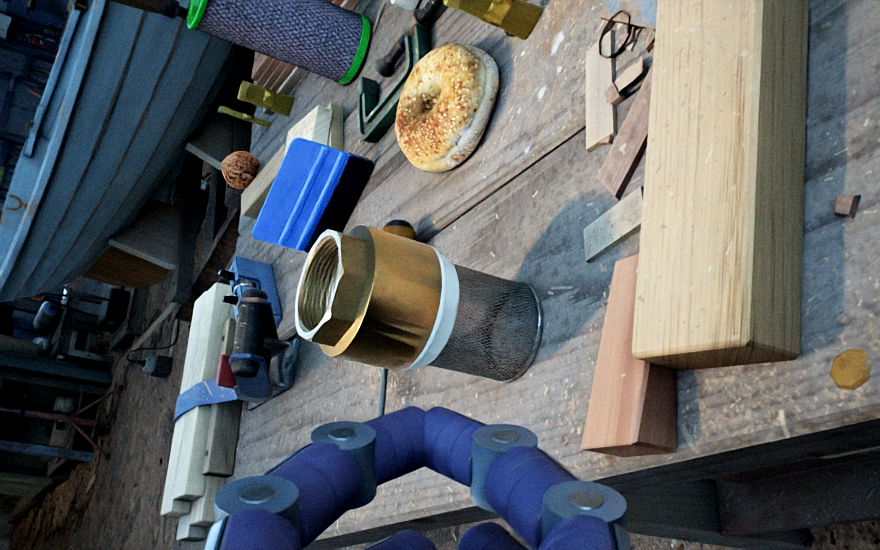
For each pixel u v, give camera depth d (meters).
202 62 3.095
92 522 5.847
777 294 0.320
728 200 0.331
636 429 0.357
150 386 5.257
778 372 0.330
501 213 0.536
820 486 0.996
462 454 0.259
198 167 4.458
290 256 0.877
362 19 0.817
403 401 0.590
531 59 0.548
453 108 0.563
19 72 11.772
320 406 0.715
